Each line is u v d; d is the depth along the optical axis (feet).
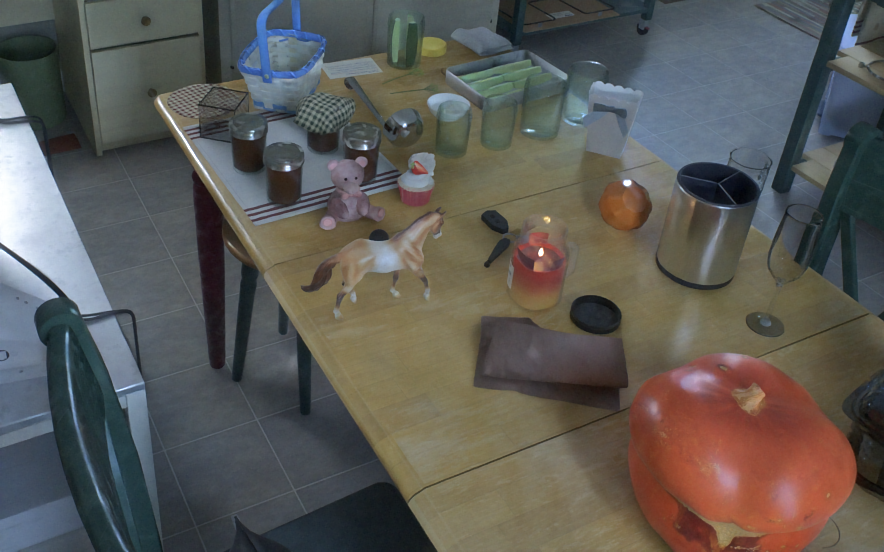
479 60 7.208
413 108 6.782
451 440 4.273
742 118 12.043
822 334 4.963
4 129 7.136
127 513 4.017
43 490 5.971
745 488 3.428
